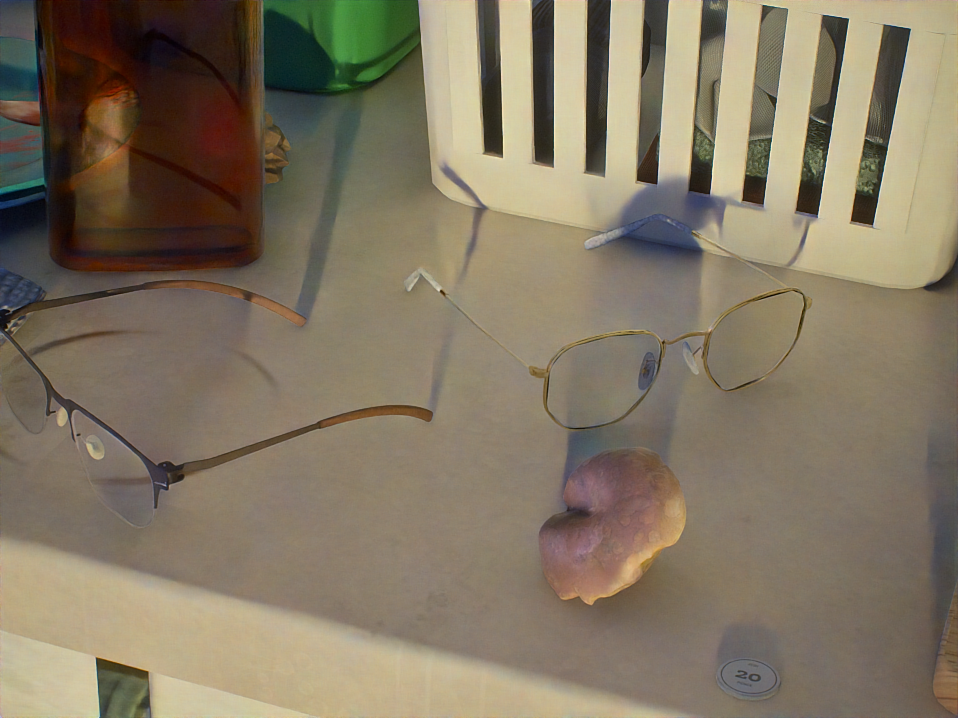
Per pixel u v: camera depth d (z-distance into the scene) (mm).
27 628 802
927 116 934
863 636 759
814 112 1009
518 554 794
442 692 746
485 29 1096
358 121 1126
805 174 1013
